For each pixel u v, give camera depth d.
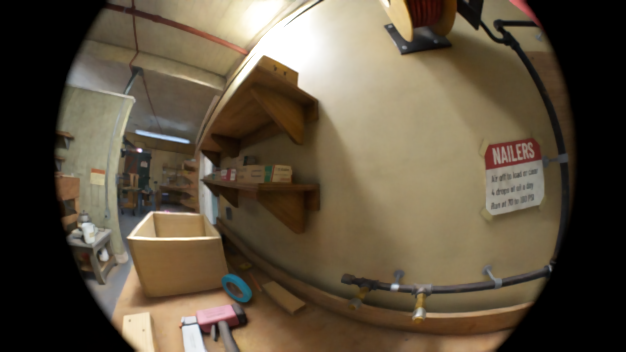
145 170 3.160
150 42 0.539
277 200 0.385
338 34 0.494
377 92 0.371
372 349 0.106
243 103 0.461
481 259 0.112
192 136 4.704
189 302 0.173
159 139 3.887
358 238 0.354
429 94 0.269
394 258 0.276
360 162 0.388
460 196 0.201
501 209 0.109
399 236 0.285
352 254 0.354
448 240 0.196
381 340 0.129
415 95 0.297
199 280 0.275
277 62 0.389
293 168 0.548
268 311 0.273
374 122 0.373
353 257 0.350
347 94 0.437
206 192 1.877
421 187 0.274
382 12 0.348
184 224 0.544
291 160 0.560
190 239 0.314
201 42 1.064
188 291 0.216
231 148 0.824
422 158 0.281
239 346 0.098
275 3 0.851
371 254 0.319
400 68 0.323
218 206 1.187
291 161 0.559
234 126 0.661
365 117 0.391
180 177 4.787
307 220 0.476
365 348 0.115
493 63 0.108
